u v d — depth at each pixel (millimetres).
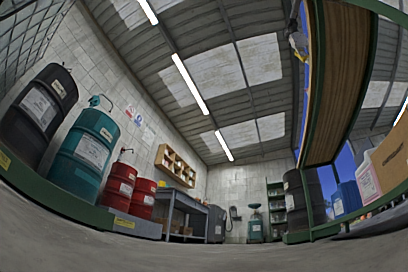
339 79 682
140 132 2659
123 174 1643
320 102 810
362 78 617
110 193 1455
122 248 518
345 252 302
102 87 1895
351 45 483
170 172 3119
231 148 4740
